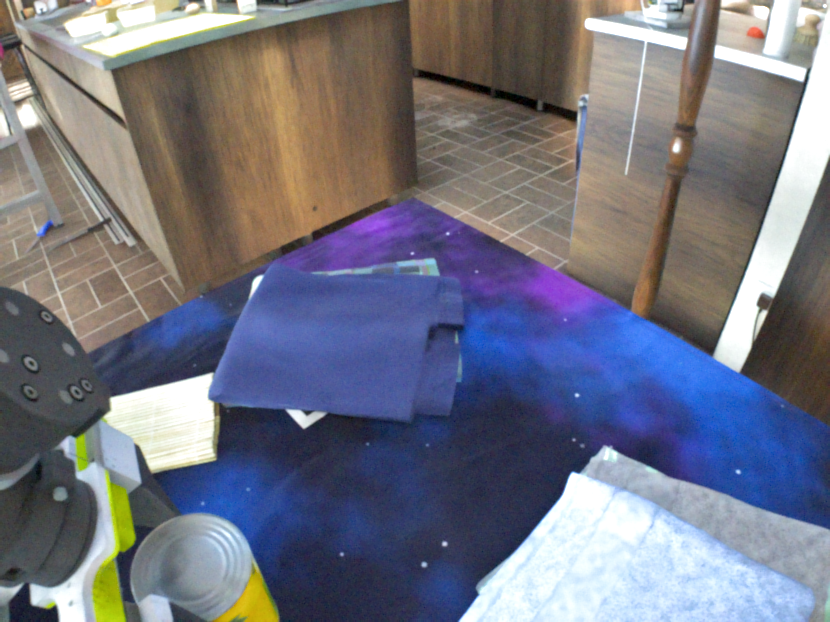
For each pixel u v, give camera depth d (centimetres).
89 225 244.2
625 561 34.7
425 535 43.9
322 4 160.8
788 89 106.4
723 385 54.8
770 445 48.1
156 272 206.8
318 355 58.7
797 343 72.4
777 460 46.7
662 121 136.3
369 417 51.8
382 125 202.6
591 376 57.2
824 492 43.2
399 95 200.9
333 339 59.4
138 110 138.5
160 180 153.4
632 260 167.2
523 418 53.3
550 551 38.7
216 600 27.4
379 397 53.5
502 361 59.7
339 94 182.7
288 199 189.9
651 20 130.7
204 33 138.6
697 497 38.5
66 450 25.9
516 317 65.4
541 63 303.9
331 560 42.3
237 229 181.1
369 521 45.1
